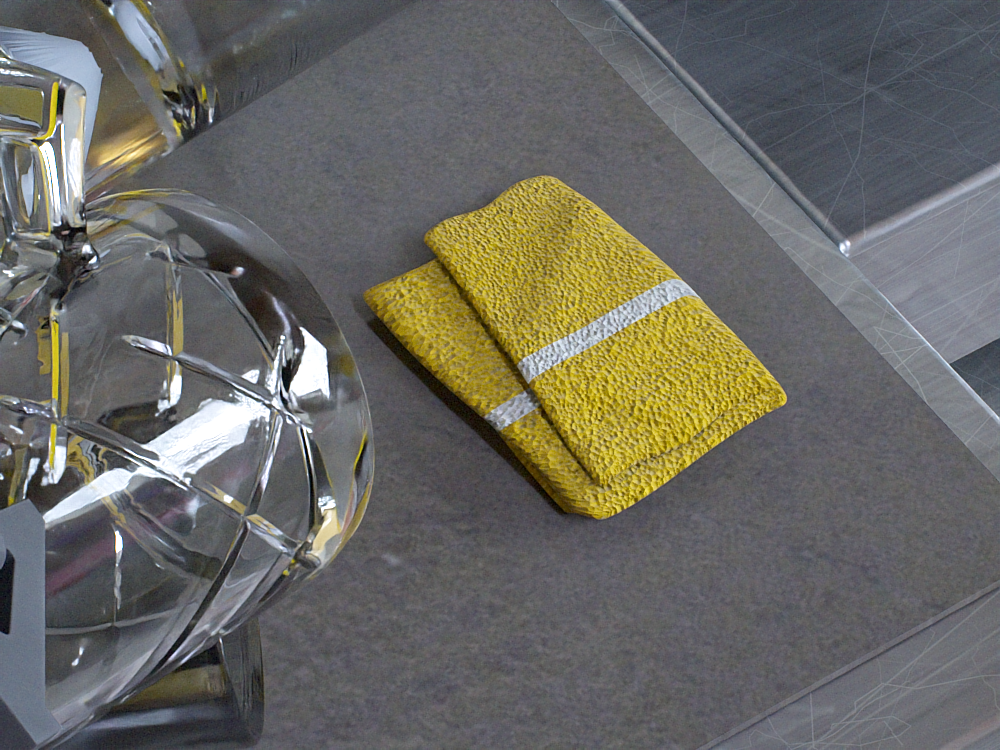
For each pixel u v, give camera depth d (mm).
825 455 726
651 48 891
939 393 744
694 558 706
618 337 729
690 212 776
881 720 682
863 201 851
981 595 704
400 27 818
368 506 713
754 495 718
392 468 721
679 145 792
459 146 790
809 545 709
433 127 794
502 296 738
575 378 719
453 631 691
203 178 780
